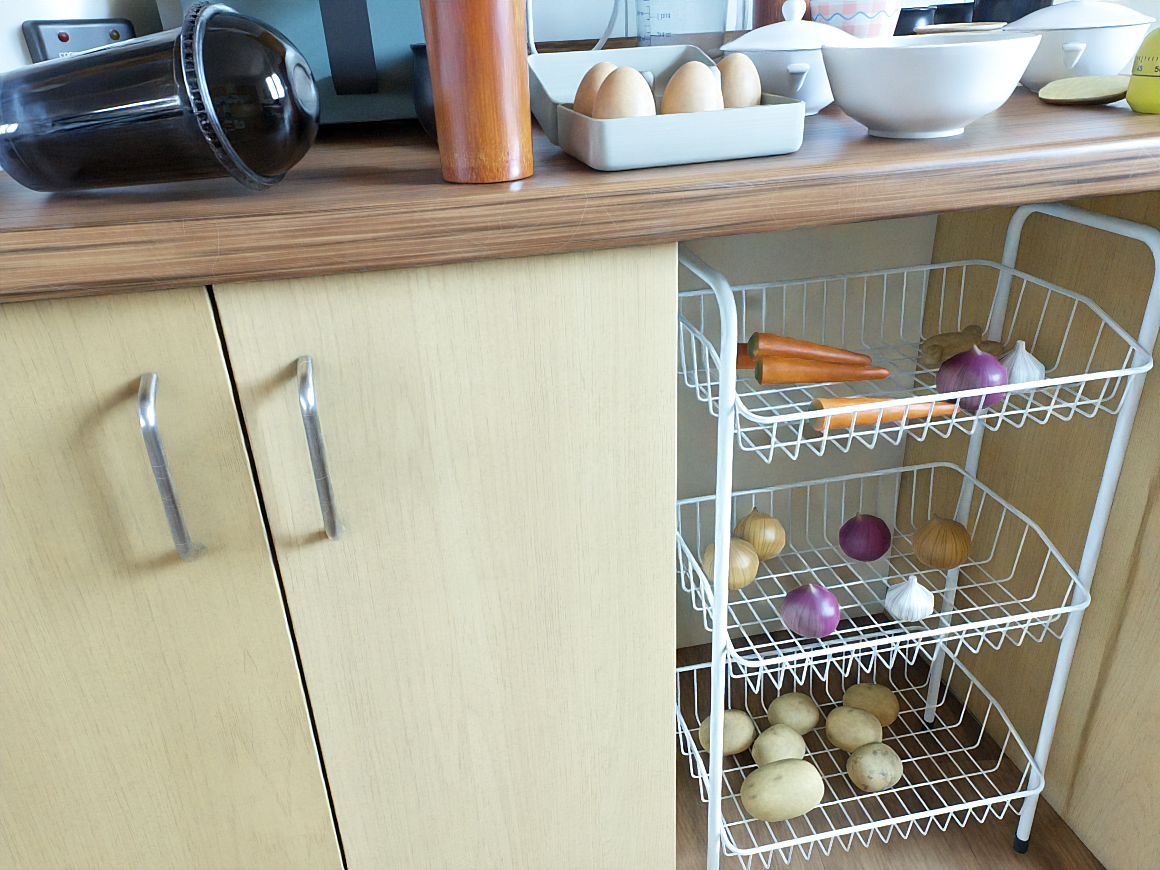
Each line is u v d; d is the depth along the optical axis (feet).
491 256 1.792
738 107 2.084
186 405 1.856
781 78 2.474
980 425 3.640
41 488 1.868
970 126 2.246
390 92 2.484
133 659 2.088
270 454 1.941
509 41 1.743
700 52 2.440
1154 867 3.443
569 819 2.630
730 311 2.434
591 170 1.938
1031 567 3.876
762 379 3.065
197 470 1.922
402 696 2.303
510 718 2.414
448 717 2.366
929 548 3.502
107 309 1.743
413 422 1.980
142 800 2.267
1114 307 3.240
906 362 4.529
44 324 1.732
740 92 2.082
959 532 3.492
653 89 1.995
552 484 2.126
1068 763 3.828
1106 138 1.990
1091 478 3.459
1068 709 3.777
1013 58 1.959
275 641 2.149
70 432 1.831
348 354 1.882
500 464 2.072
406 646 2.238
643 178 1.822
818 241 4.137
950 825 3.916
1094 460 3.431
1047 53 2.667
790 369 3.053
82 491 1.889
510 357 1.963
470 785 2.487
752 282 4.155
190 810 2.313
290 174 2.049
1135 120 2.175
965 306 4.081
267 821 2.385
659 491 2.200
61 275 1.638
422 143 2.446
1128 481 3.284
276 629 2.136
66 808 2.227
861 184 1.893
